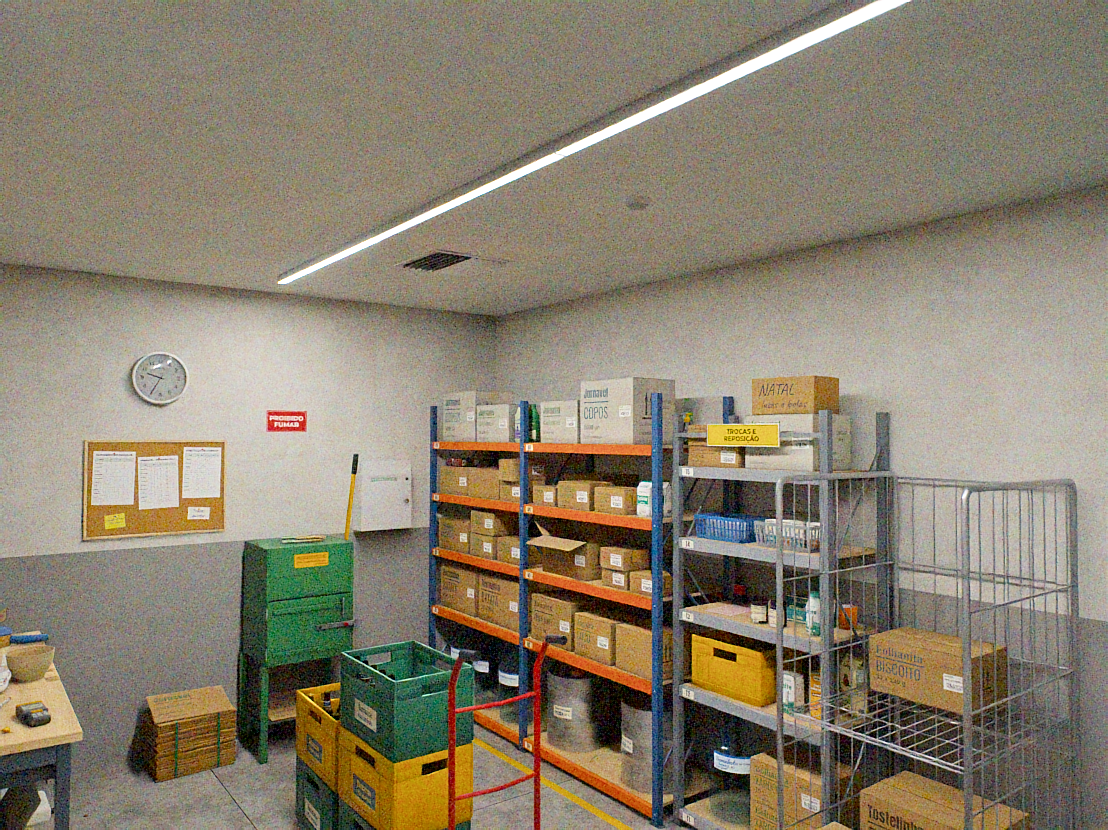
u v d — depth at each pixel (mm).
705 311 4353
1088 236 2883
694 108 2197
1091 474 2862
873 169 2695
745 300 4133
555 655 4444
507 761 4549
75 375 4405
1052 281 2975
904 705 3363
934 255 3337
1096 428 2852
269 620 4518
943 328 3301
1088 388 2874
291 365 5113
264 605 4553
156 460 4625
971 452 3201
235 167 2693
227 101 2159
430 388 5699
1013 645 3061
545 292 5034
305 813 3748
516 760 4564
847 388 3651
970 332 3213
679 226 3436
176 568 4688
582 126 2327
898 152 2533
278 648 4545
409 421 5596
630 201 3015
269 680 4992
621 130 2357
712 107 2190
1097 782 2829
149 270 4391
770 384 3498
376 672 3155
